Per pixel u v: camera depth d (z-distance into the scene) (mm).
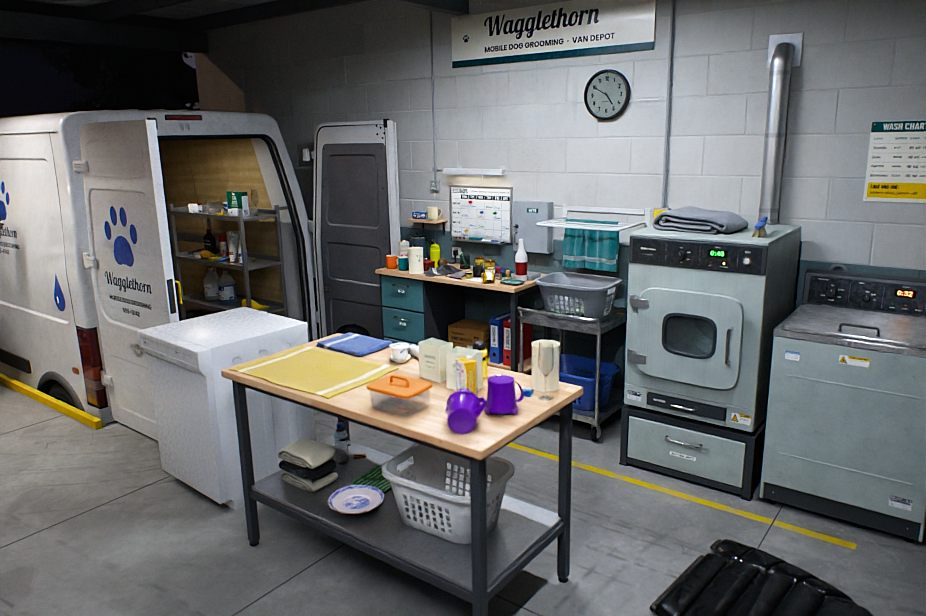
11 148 4967
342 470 3303
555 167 4650
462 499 2564
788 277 3644
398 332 5162
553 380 2706
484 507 2329
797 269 3862
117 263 4248
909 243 3518
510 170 4869
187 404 3506
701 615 2600
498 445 2293
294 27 5892
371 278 5582
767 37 3725
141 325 4211
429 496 2674
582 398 4295
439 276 4843
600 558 3081
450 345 2845
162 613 2785
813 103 3655
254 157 6018
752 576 2836
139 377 4347
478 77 4878
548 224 4304
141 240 4008
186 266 7173
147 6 5328
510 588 2891
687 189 4145
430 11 4991
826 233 3738
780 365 3298
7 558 3178
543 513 2892
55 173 4581
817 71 3614
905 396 3005
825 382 3190
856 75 3514
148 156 3759
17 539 3328
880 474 3127
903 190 3485
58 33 5599
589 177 4514
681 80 4041
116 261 4250
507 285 4510
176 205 7017
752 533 3245
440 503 2652
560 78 4502
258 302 6194
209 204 6400
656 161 4225
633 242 3619
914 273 3530
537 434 4358
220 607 2814
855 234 3656
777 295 3495
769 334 3462
